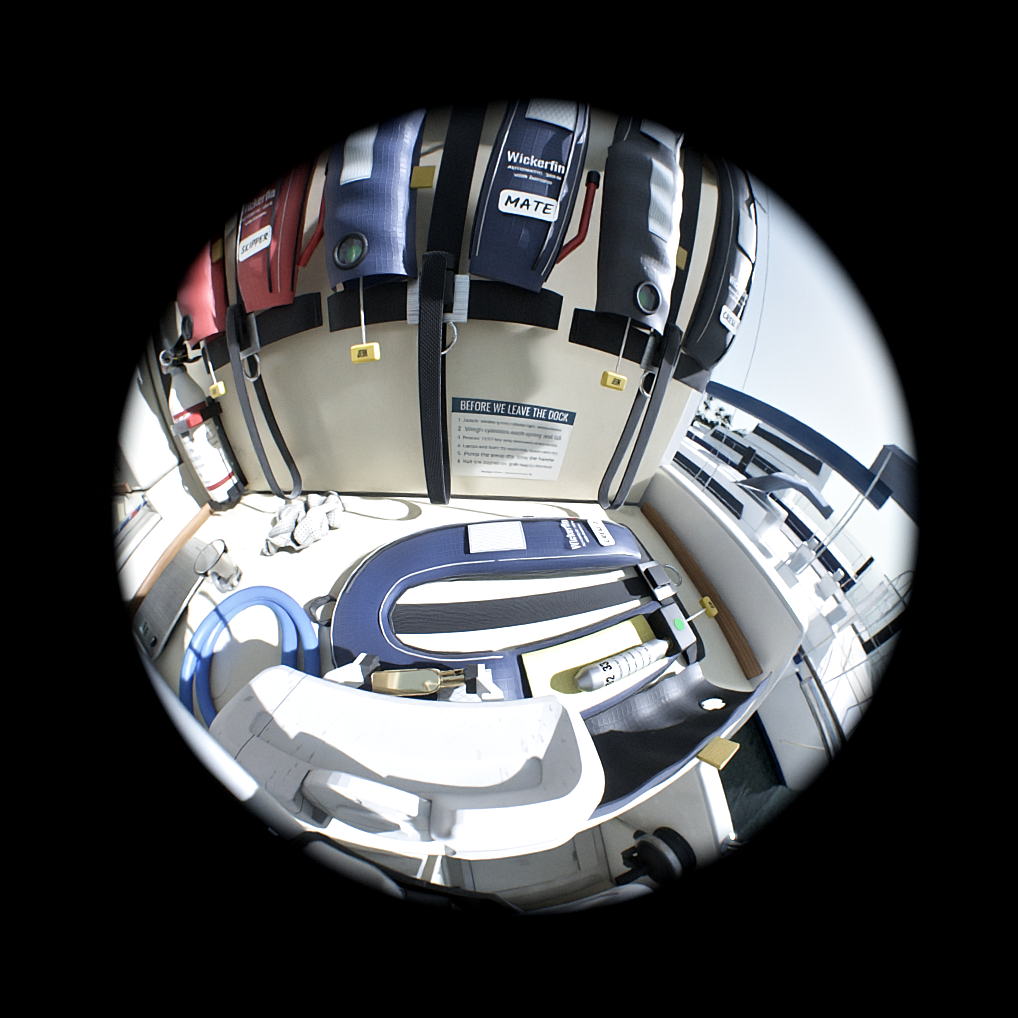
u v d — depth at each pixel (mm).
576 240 117
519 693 145
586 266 168
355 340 188
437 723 68
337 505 259
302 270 94
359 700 67
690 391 297
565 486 409
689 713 116
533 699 91
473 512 359
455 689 127
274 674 54
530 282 142
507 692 136
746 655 162
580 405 306
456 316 166
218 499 177
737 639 185
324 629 158
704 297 136
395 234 79
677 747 83
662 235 81
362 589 187
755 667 140
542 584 268
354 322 142
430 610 210
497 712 80
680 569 319
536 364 258
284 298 84
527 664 169
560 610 238
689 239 94
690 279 161
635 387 291
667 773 52
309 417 233
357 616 163
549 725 72
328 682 70
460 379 258
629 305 144
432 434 226
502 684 140
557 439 340
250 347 101
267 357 147
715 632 216
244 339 86
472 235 103
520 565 246
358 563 236
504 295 159
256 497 265
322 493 345
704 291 131
